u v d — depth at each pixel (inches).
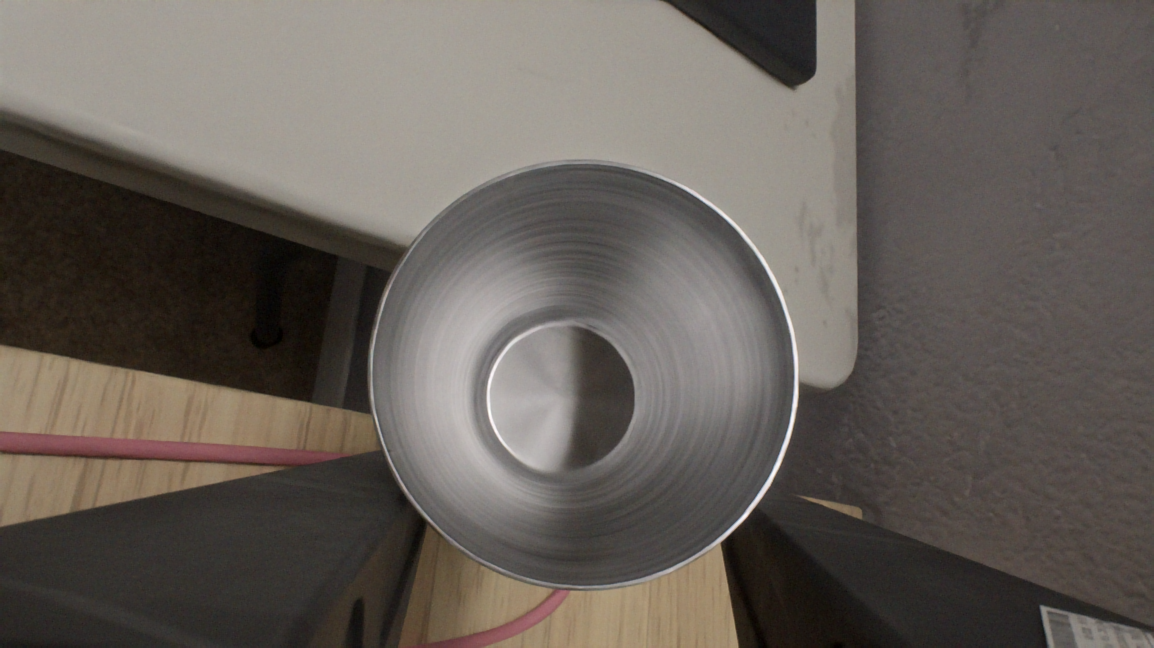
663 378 4.64
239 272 35.91
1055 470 12.04
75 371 6.46
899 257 15.01
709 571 11.04
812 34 14.06
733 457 3.33
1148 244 11.81
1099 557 11.33
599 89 11.11
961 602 2.36
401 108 8.91
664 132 11.90
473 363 4.70
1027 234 13.24
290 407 7.56
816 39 14.18
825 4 15.86
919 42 15.85
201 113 7.44
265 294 27.56
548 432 4.97
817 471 15.26
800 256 13.82
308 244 9.45
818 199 14.52
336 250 9.56
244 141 7.67
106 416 6.55
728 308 3.48
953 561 2.82
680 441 4.11
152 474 6.70
